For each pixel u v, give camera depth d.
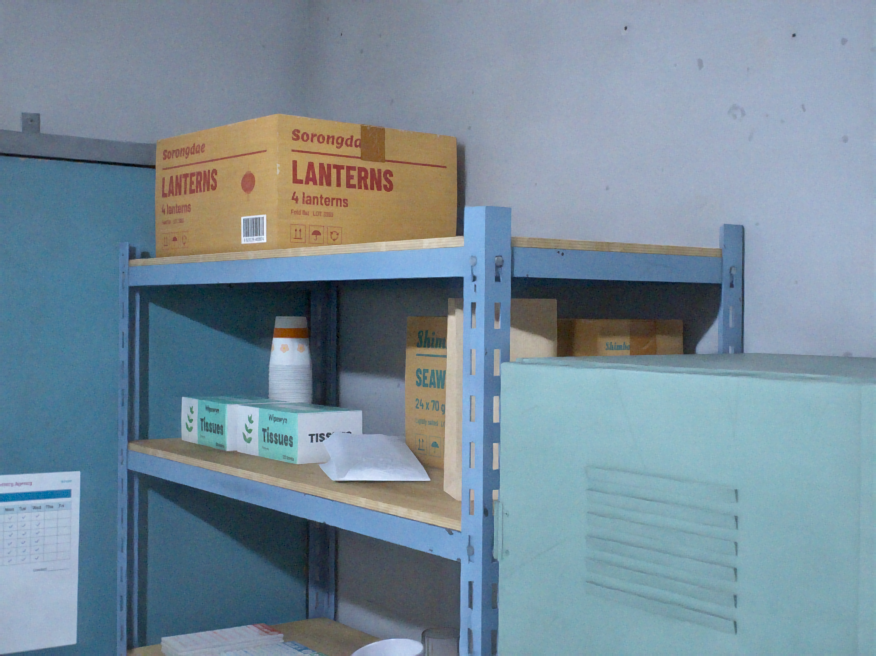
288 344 2.102
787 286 1.488
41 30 2.090
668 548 1.077
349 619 2.284
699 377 1.049
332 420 1.831
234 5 2.308
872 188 1.394
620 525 1.122
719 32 1.574
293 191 1.764
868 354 1.398
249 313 2.287
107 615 2.130
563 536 1.187
